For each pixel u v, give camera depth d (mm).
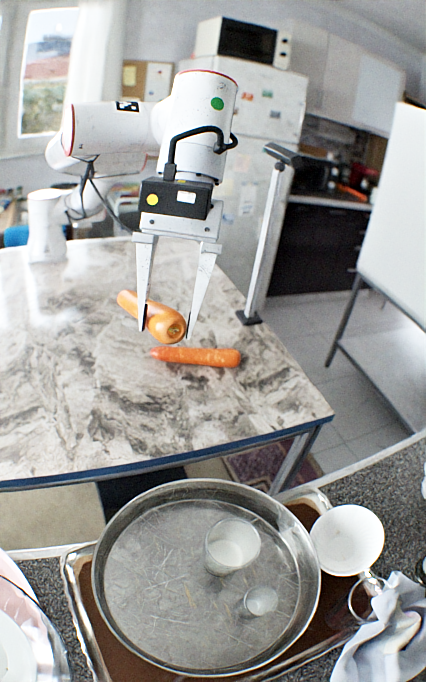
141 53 1879
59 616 388
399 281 1671
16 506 1148
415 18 1447
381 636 341
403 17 1537
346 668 312
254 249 2378
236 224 2220
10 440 638
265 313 2792
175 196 338
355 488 623
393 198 1597
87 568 458
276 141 1954
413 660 293
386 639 322
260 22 1911
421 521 557
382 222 1706
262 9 1835
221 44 1547
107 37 1733
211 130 337
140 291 451
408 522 557
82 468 621
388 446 1860
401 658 285
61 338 897
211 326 1009
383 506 589
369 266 1859
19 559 447
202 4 1726
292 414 785
